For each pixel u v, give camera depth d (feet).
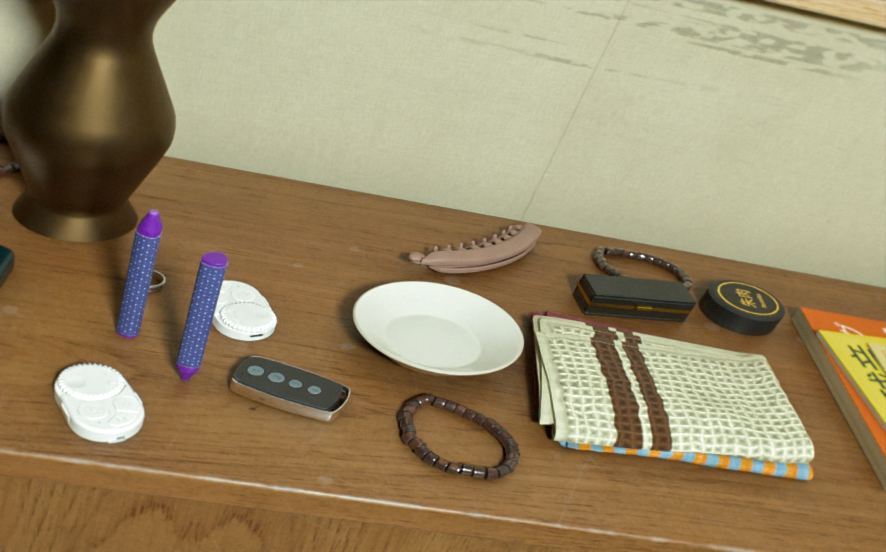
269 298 2.455
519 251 2.822
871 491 2.364
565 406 2.261
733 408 2.358
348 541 2.151
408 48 2.757
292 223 2.765
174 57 2.763
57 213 2.447
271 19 2.698
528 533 2.051
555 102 2.868
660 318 2.774
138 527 2.111
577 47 2.762
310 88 2.828
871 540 2.220
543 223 3.133
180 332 2.272
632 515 2.113
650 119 2.907
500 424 2.260
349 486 1.998
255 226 2.710
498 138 2.939
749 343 2.788
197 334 2.040
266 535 2.134
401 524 2.026
